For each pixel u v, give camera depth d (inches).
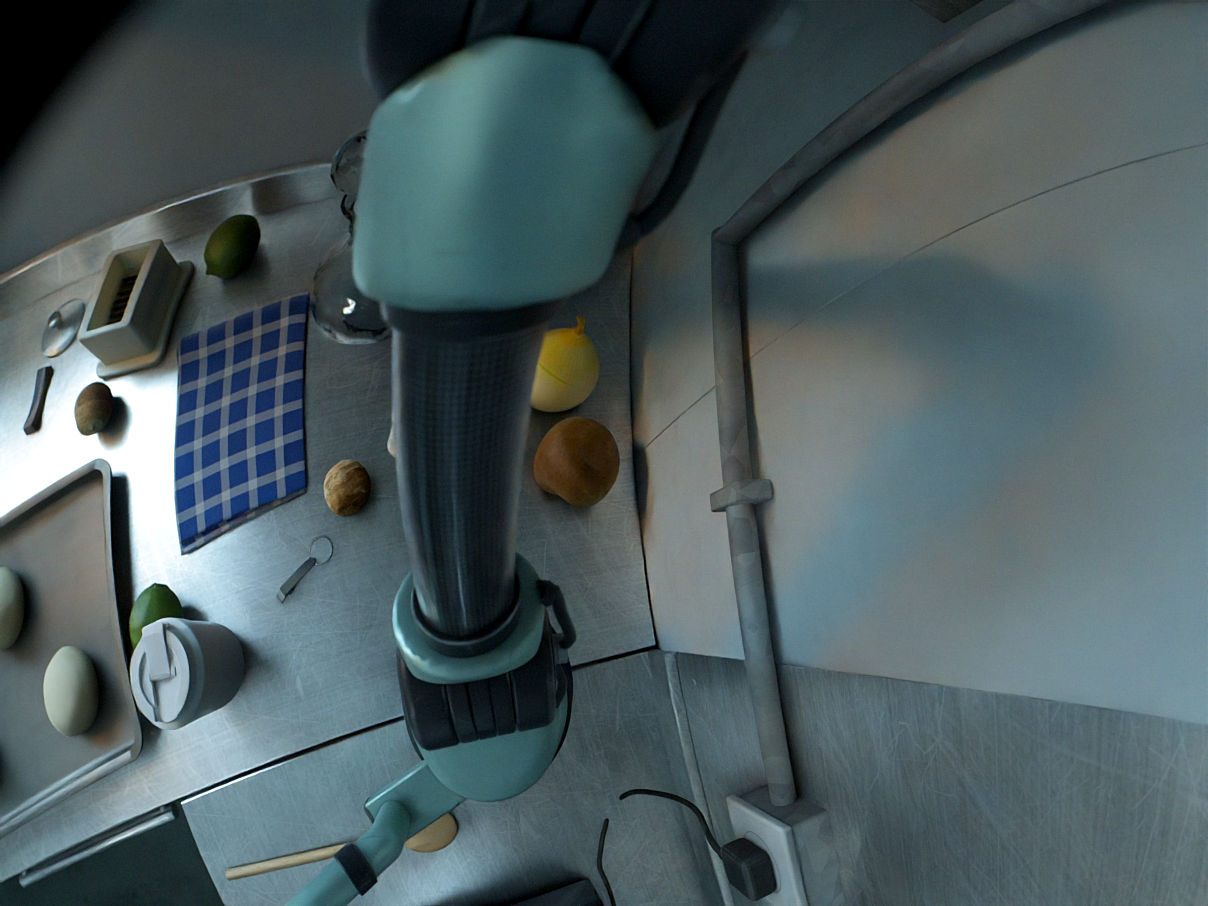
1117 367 5.91
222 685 6.93
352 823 12.47
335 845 11.86
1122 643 7.25
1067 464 7.01
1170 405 5.60
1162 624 6.71
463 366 2.63
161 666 4.25
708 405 13.85
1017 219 5.84
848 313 8.99
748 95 8.38
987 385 7.48
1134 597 6.91
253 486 7.51
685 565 17.45
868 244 7.94
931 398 8.34
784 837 13.16
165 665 4.37
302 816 10.79
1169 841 7.24
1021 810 9.29
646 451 18.19
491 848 16.95
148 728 5.00
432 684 6.23
